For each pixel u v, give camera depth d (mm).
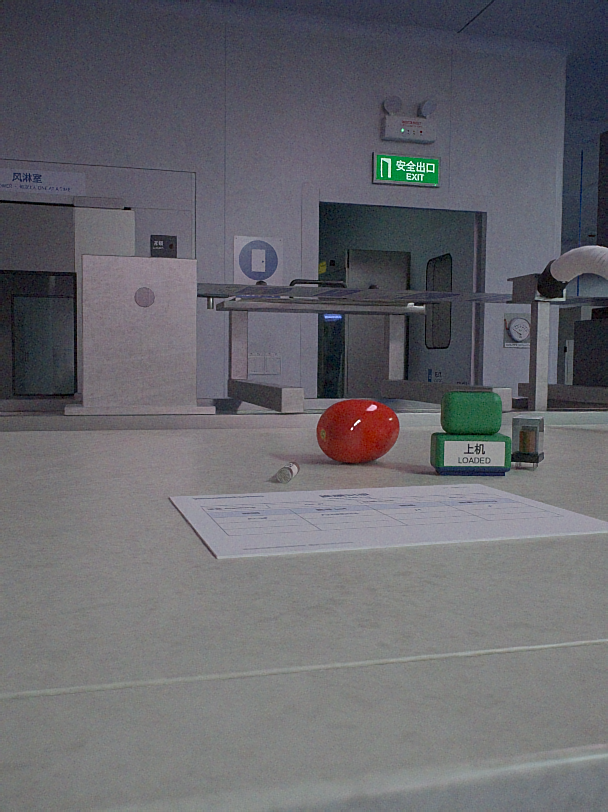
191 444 771
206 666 213
